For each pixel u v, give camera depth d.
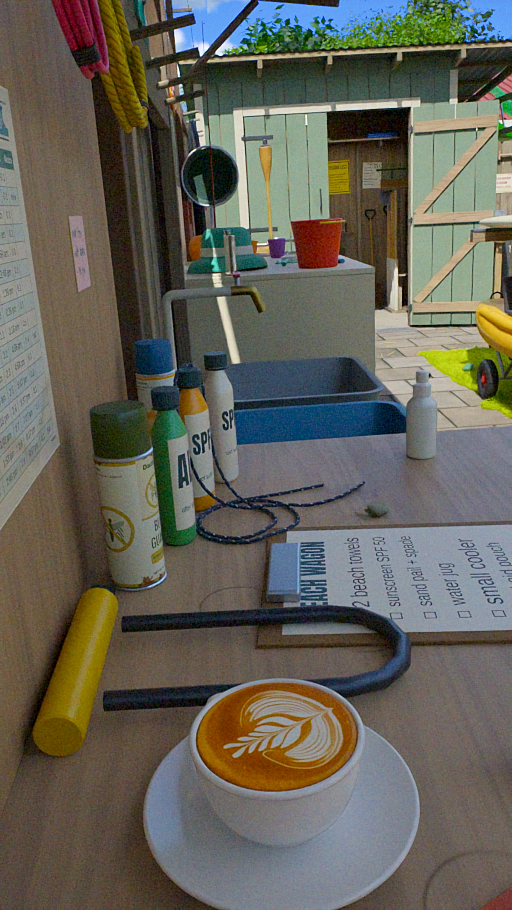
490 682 0.525
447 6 43.614
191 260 3.206
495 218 4.354
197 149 3.437
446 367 5.388
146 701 0.500
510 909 0.347
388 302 8.449
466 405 4.415
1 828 0.423
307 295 2.319
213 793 0.374
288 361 2.236
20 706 0.480
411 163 6.730
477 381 4.583
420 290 7.047
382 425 1.712
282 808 0.358
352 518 0.815
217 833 0.401
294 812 0.360
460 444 1.036
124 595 0.680
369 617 0.587
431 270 7.071
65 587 0.624
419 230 6.874
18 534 0.504
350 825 0.401
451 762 0.452
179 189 2.936
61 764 0.471
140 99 0.872
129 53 0.892
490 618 0.596
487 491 0.865
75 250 0.760
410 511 0.824
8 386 0.496
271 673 0.552
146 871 0.390
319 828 0.374
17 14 0.593
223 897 0.353
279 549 0.716
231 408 0.923
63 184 0.728
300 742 0.388
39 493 0.564
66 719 0.468
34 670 0.517
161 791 0.422
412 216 6.851
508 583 0.648
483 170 6.574
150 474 0.665
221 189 3.554
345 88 6.521
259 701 0.423
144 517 0.667
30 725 0.499
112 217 1.020
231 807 0.367
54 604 0.584
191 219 3.551
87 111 0.894
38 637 0.533
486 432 1.082
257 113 6.540
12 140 0.546
